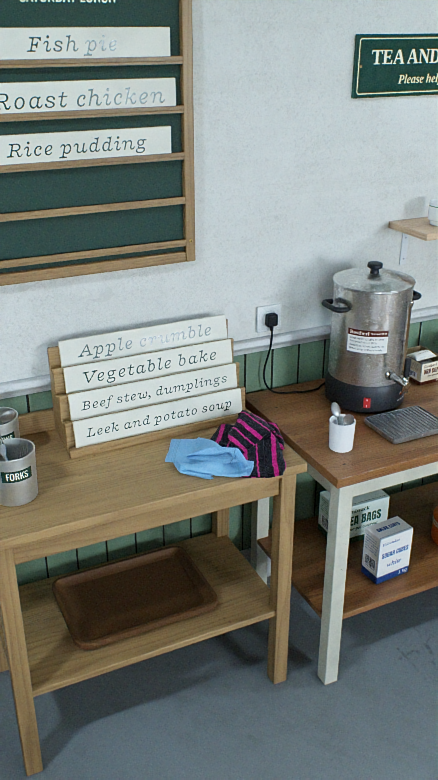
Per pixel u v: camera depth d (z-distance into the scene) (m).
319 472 2.092
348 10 2.143
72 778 2.076
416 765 2.110
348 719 2.250
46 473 2.002
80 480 1.970
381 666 2.435
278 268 2.368
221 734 2.203
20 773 2.090
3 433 1.978
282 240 2.336
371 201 2.419
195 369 2.243
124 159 2.004
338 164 2.317
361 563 2.520
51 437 2.176
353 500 2.584
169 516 1.960
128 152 2.009
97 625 2.183
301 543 2.618
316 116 2.226
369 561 2.429
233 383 2.273
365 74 2.227
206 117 2.088
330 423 2.119
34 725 2.021
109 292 2.163
